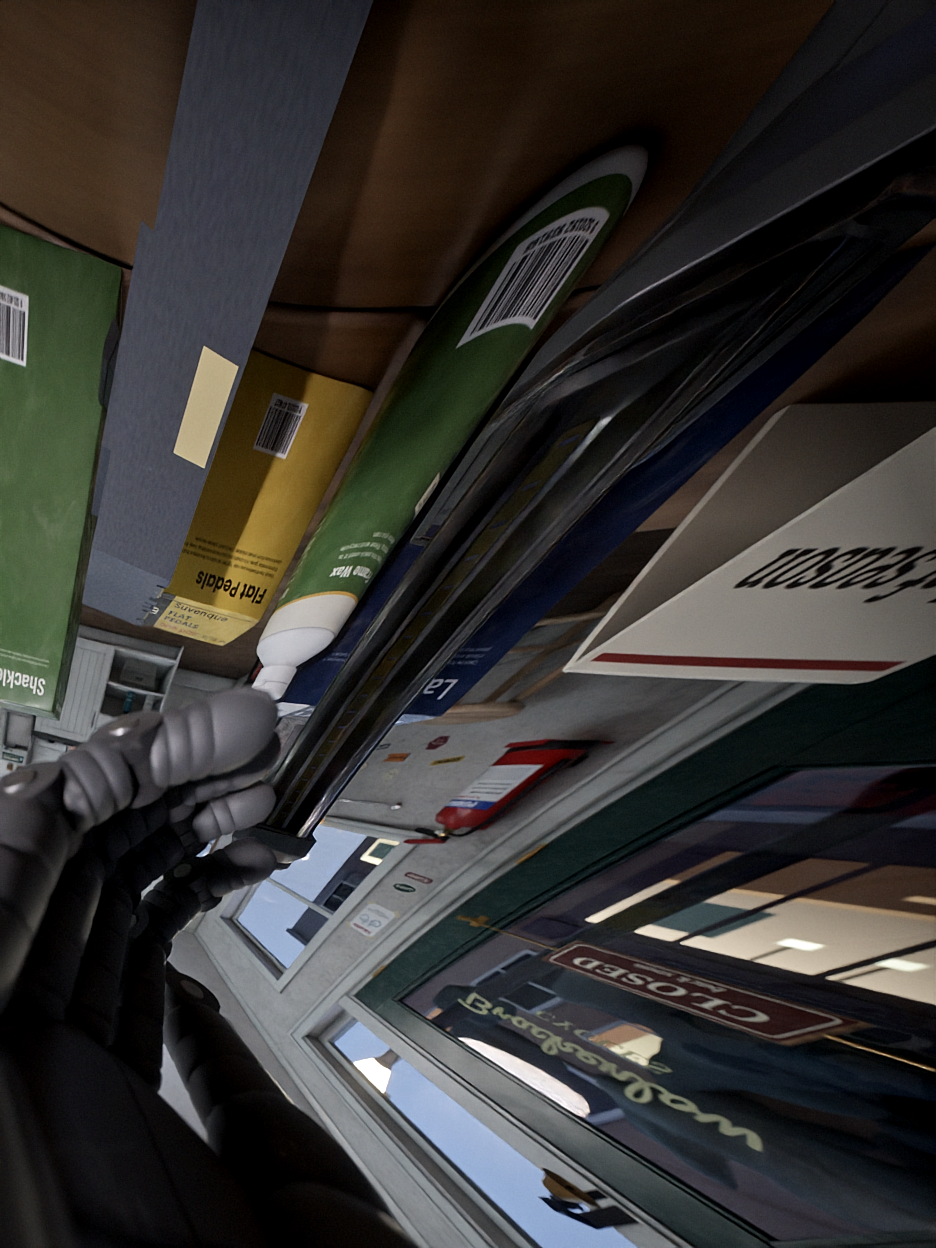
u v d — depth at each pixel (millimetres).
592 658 334
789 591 320
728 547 332
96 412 273
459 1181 1575
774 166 106
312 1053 2061
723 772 1286
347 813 2236
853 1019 1064
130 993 69
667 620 322
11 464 290
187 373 198
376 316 260
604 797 1411
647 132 224
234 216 186
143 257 196
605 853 1372
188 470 210
